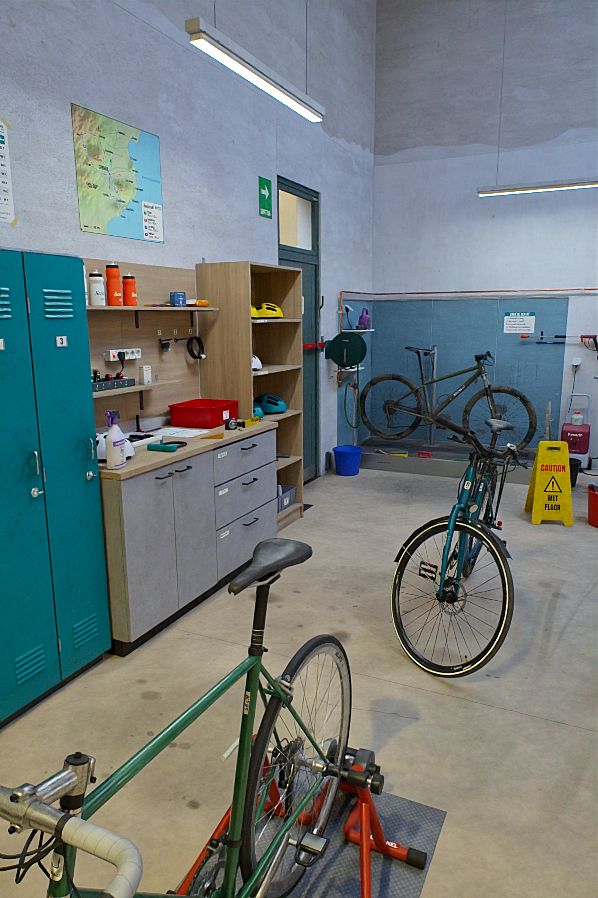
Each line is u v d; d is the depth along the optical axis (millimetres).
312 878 1807
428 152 6736
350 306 6706
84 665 2810
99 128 3299
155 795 2132
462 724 2489
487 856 1881
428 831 1968
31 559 2492
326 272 6083
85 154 3228
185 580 3304
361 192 6739
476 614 3404
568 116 6128
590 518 4827
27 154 2915
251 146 4667
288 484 5056
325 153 5841
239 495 3739
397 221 7009
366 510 5242
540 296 6533
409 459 6442
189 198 4044
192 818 2033
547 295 6503
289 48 5064
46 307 2457
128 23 3429
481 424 7027
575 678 2797
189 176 4025
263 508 4027
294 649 3061
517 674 2832
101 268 3375
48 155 3022
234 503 3694
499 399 6894
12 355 2334
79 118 3173
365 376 7312
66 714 2573
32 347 2412
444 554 2858
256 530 3967
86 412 2695
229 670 2884
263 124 4797
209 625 3306
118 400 3578
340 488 5919
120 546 2862
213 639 3162
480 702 2630
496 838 1946
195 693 2709
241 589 1307
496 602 3544
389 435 7017
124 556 2865
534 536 4594
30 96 2904
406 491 5799
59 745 2386
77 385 2636
